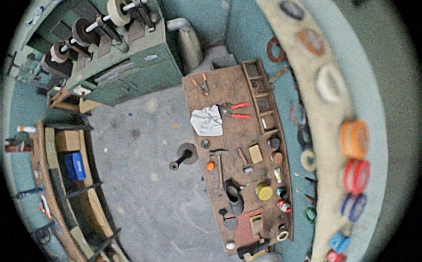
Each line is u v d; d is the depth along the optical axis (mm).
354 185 165
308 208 426
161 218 1286
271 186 761
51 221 426
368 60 158
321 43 232
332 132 235
